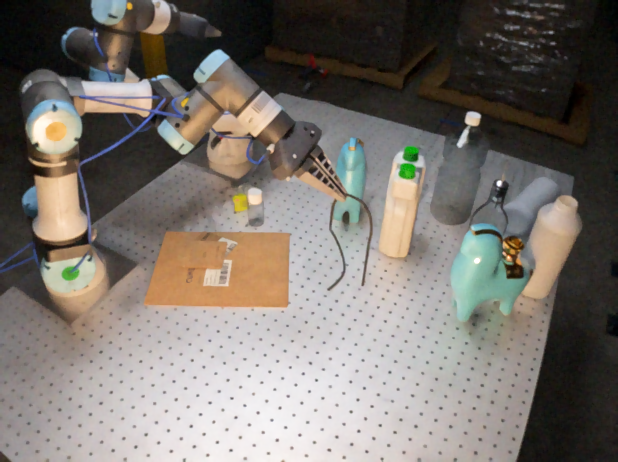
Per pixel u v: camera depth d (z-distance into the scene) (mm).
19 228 2243
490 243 770
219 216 1118
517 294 858
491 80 3120
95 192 2478
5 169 2662
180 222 1100
